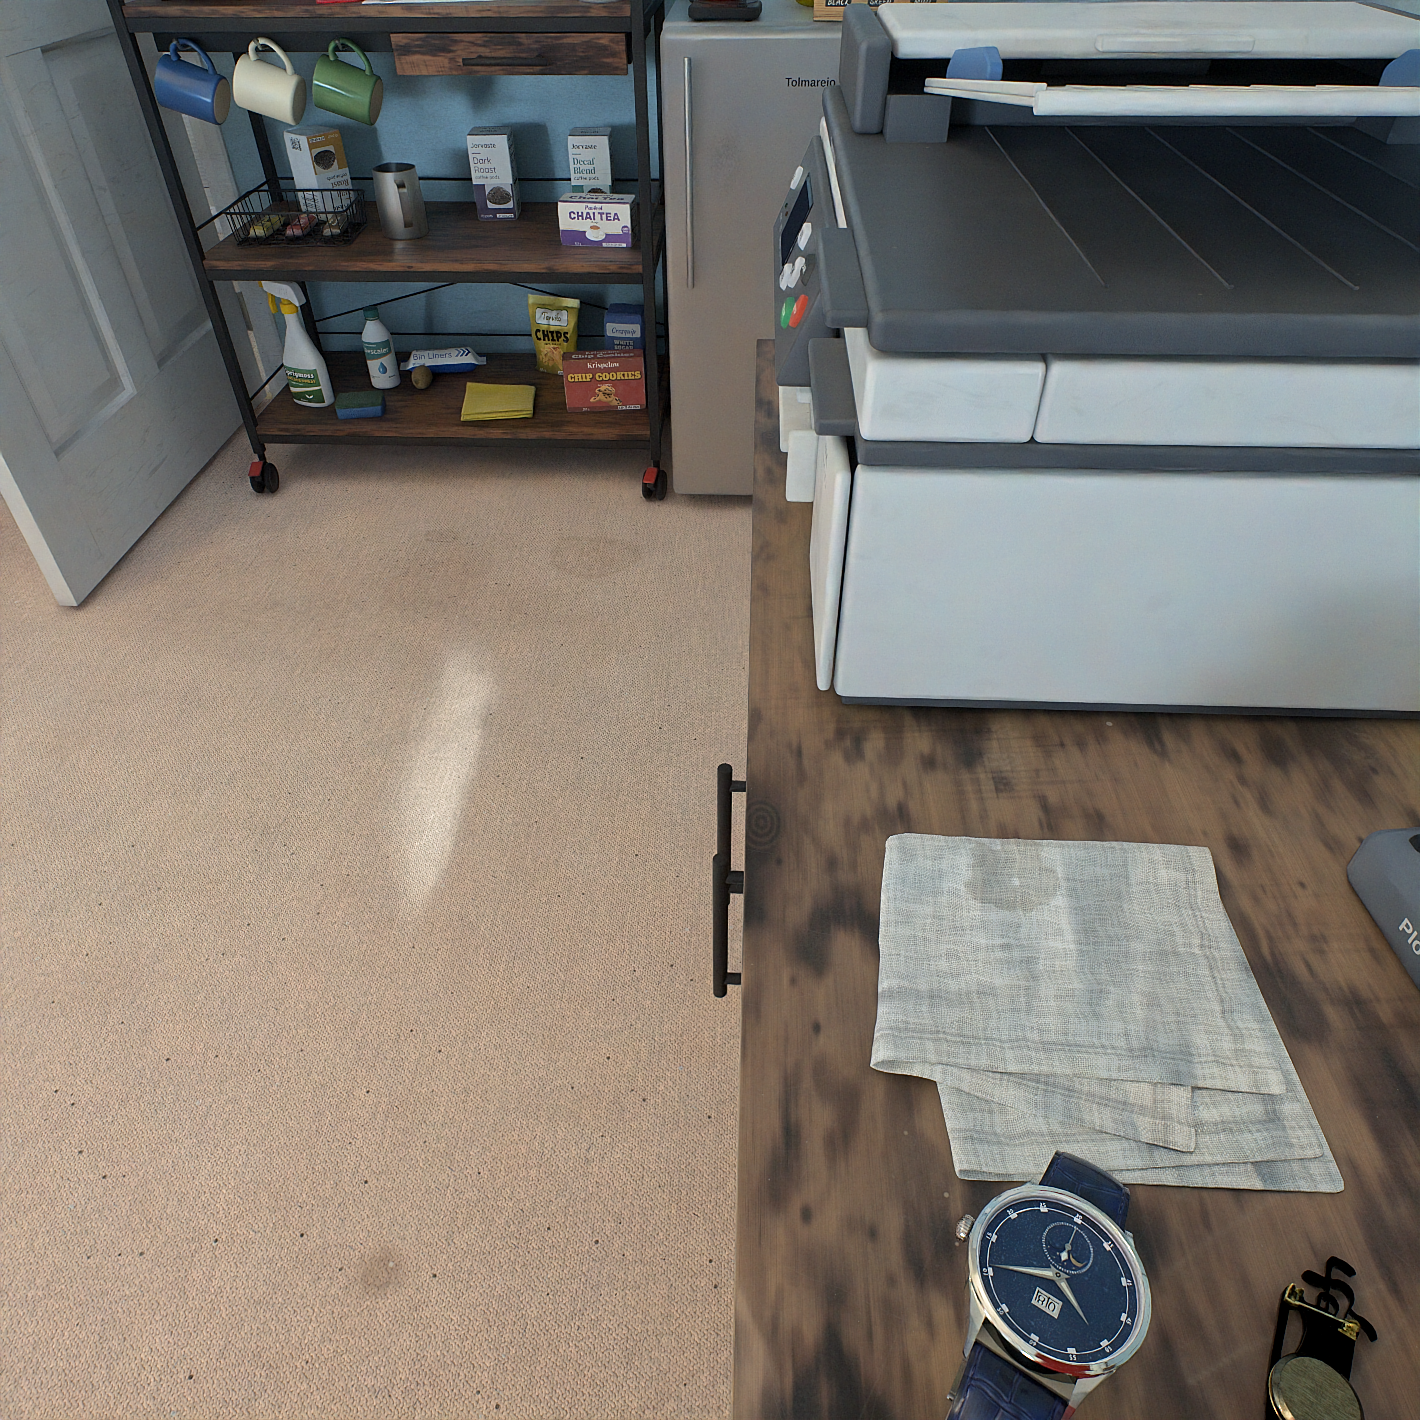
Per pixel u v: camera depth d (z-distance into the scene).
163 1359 0.925
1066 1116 0.325
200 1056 1.155
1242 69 0.624
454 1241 1.001
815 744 0.463
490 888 1.337
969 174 0.497
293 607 1.832
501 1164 1.059
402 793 1.472
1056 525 0.406
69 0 1.751
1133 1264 0.240
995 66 0.446
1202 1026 0.348
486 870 1.361
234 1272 0.980
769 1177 0.314
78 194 1.788
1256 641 0.438
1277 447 0.382
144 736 1.570
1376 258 0.395
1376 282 0.374
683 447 1.982
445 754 1.534
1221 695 0.459
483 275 1.854
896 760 0.455
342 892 1.334
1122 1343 0.228
